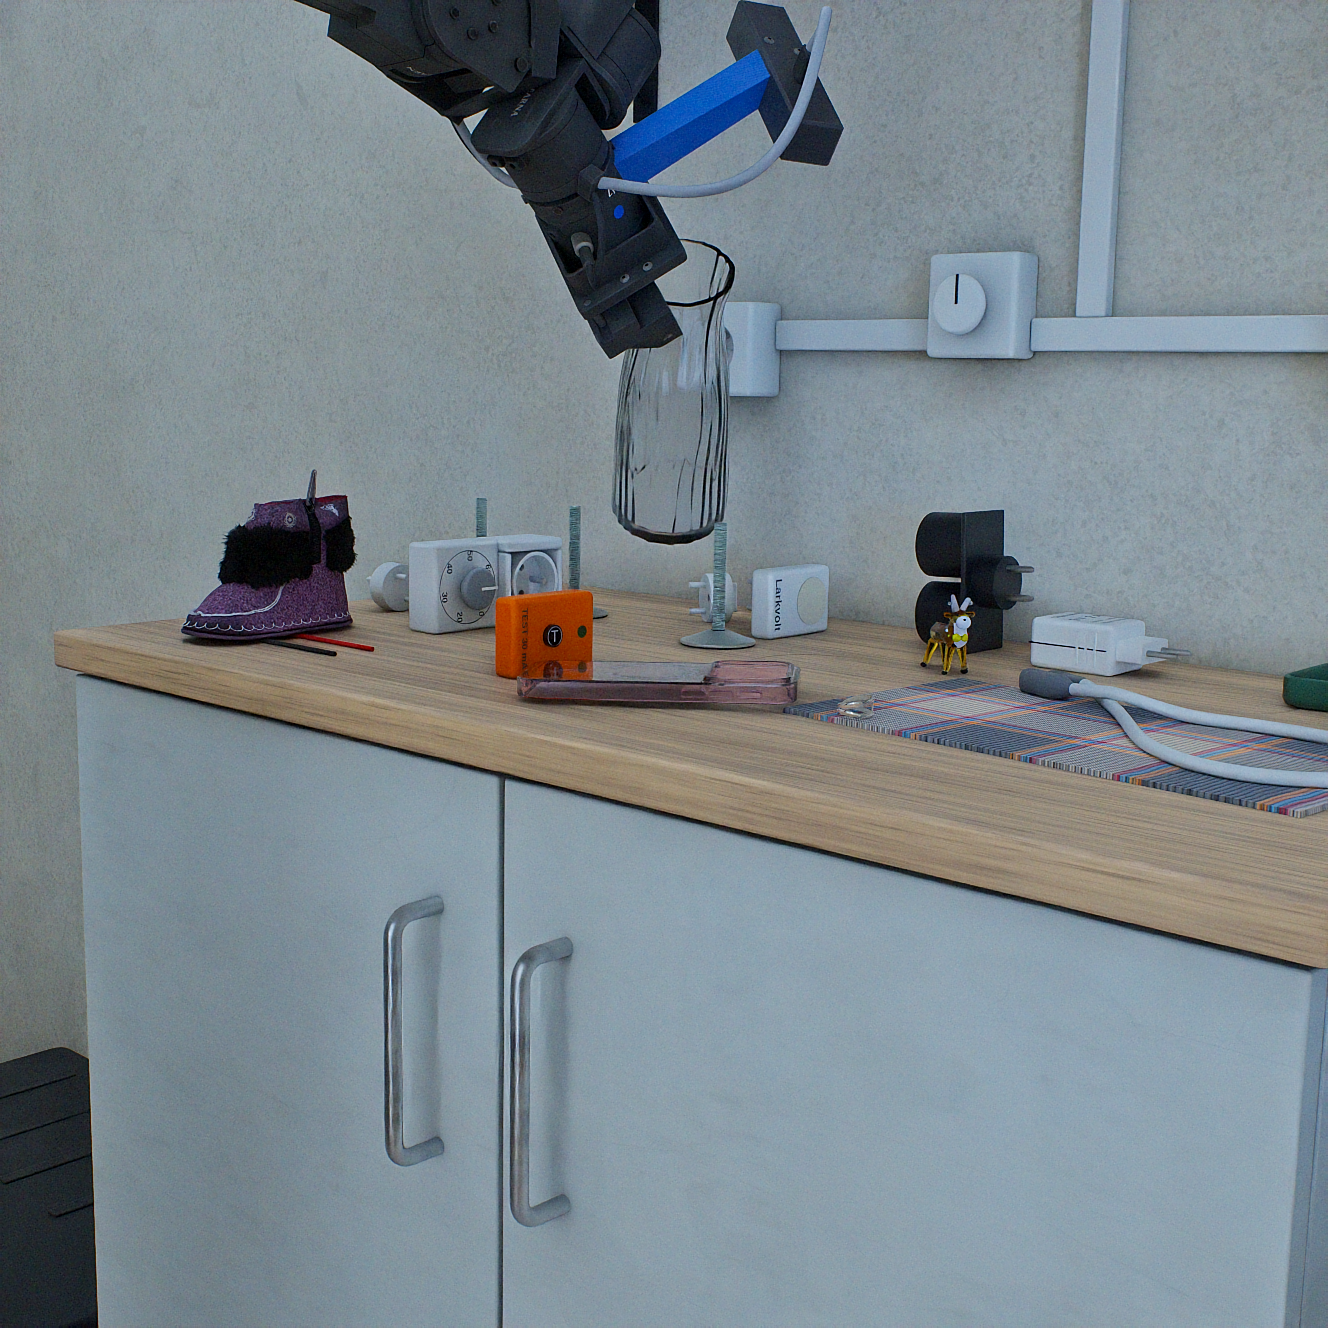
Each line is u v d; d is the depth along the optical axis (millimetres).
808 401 1328
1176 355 1127
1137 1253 692
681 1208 860
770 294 1342
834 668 1097
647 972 859
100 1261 1264
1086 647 1088
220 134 1796
